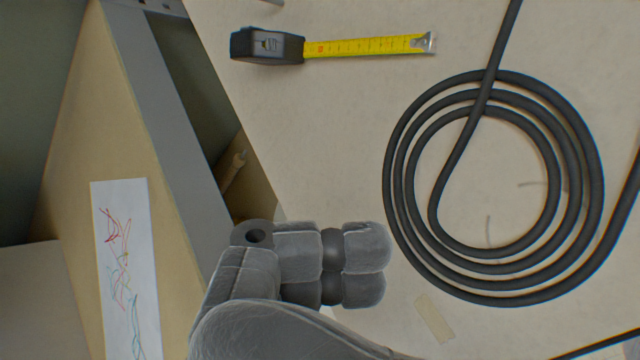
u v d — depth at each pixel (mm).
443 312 286
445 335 286
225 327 83
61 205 773
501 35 233
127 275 559
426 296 294
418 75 286
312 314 84
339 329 83
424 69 282
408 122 294
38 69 665
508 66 244
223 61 451
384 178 304
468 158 265
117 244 577
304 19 359
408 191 291
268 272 124
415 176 293
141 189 504
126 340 581
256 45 331
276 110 394
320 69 350
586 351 226
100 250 630
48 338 693
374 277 149
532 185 239
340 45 323
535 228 234
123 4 589
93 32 586
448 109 272
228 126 1039
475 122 248
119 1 587
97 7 568
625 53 204
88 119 627
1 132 736
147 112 504
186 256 436
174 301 464
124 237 556
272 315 82
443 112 275
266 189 987
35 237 958
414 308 302
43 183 862
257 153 420
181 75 821
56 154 772
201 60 811
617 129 208
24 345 669
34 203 944
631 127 204
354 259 136
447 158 275
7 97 682
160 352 501
